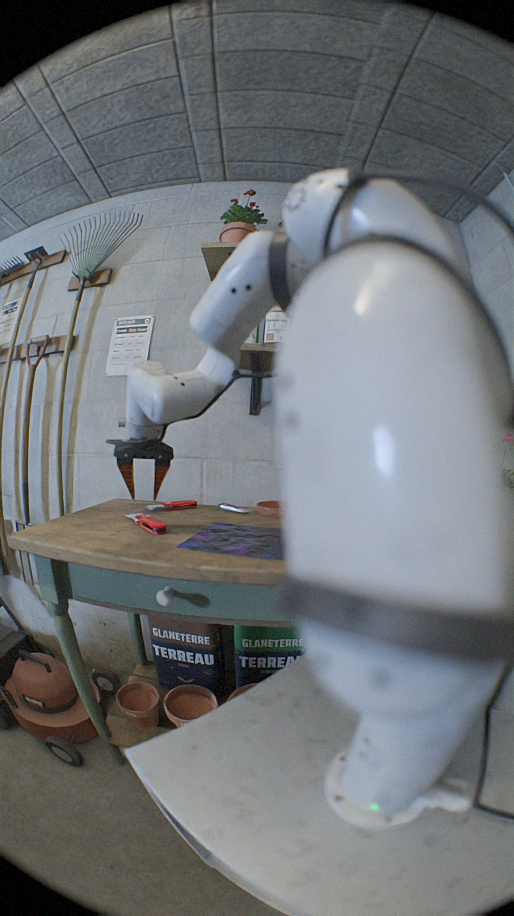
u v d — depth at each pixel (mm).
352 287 88
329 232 167
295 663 404
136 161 647
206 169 794
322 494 97
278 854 94
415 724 128
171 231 898
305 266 294
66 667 731
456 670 63
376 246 97
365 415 84
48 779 315
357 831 118
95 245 811
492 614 59
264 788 176
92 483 945
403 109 406
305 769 205
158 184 835
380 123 506
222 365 454
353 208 153
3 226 652
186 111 437
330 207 163
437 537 70
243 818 135
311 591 92
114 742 509
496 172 561
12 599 928
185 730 244
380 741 144
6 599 923
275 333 848
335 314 93
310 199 169
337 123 541
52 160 425
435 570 69
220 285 298
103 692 850
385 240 96
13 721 461
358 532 84
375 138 592
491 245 830
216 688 815
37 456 912
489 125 329
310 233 191
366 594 77
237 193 903
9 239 769
